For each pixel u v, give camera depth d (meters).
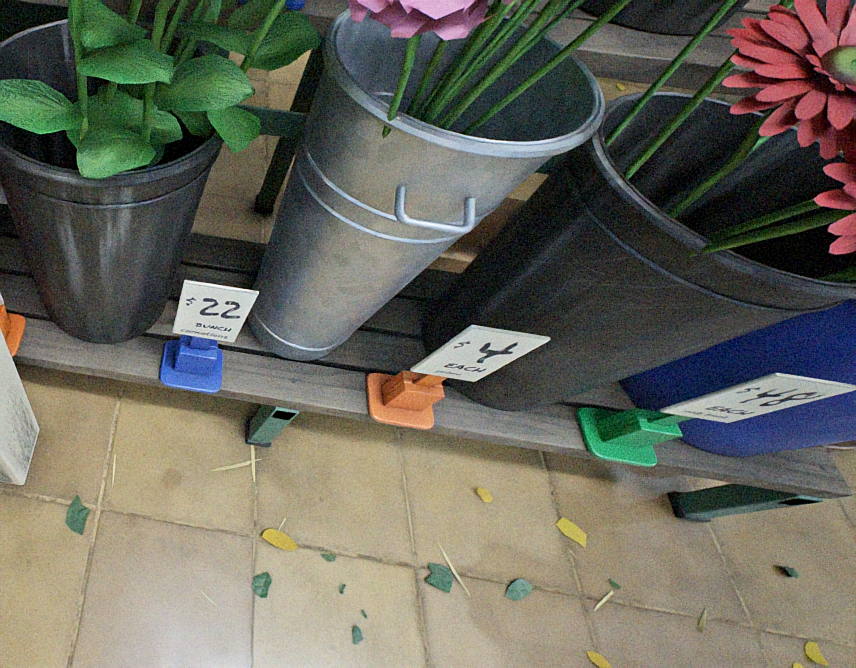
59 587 0.553
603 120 0.362
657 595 0.576
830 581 0.593
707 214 0.424
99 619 0.538
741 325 0.335
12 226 0.639
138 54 0.225
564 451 0.520
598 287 0.365
